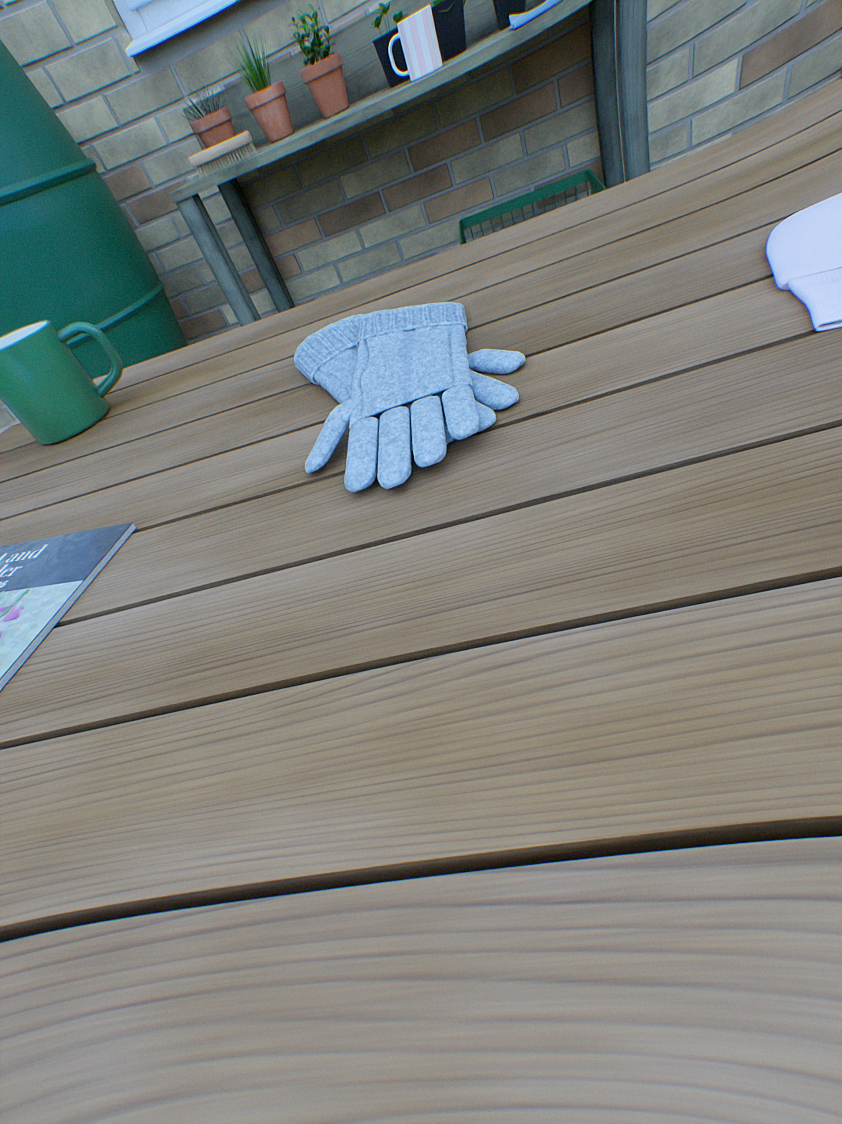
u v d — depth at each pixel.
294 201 2.057
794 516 0.245
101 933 0.214
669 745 0.194
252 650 0.297
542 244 0.603
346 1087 0.160
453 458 0.366
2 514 0.552
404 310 0.520
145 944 0.205
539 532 0.289
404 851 0.197
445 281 0.623
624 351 0.390
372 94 1.852
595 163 1.962
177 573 0.375
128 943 0.208
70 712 0.309
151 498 0.471
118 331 1.830
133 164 2.022
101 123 1.963
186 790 0.247
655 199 0.584
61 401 0.633
